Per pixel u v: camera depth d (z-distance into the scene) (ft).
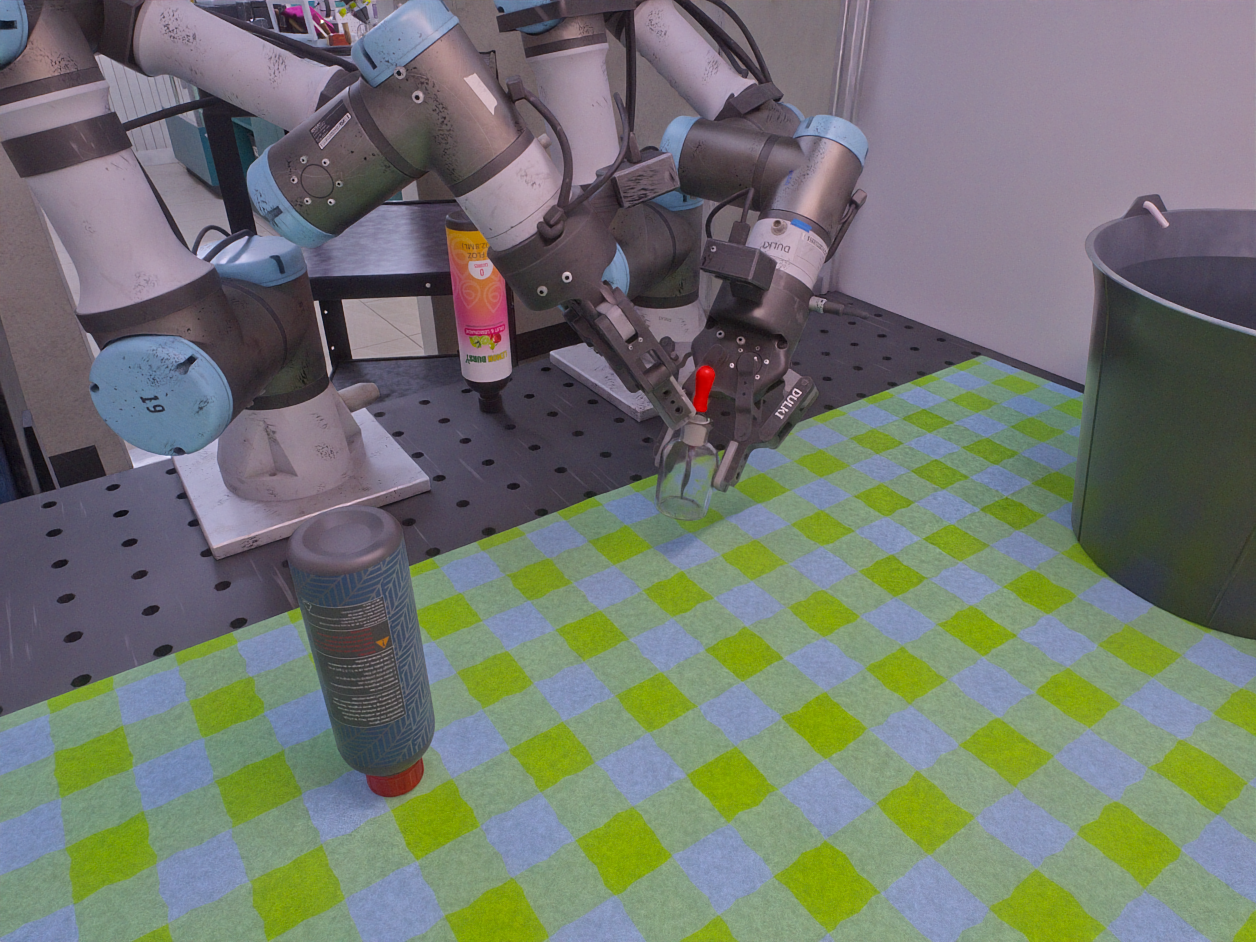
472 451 2.789
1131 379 1.931
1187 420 1.824
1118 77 2.802
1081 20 2.843
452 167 1.641
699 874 1.497
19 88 1.609
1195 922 1.424
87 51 1.697
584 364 3.260
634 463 2.723
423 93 1.555
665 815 1.600
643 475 2.661
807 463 2.703
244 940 1.398
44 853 1.529
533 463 2.723
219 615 2.100
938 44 3.294
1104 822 1.582
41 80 1.619
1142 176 2.830
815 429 2.896
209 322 1.910
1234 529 1.862
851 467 2.680
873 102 3.618
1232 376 1.703
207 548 2.336
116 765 1.699
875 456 2.739
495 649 1.977
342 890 1.472
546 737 1.760
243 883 1.484
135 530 2.409
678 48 2.551
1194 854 1.529
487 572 2.229
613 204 1.796
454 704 1.836
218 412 1.899
